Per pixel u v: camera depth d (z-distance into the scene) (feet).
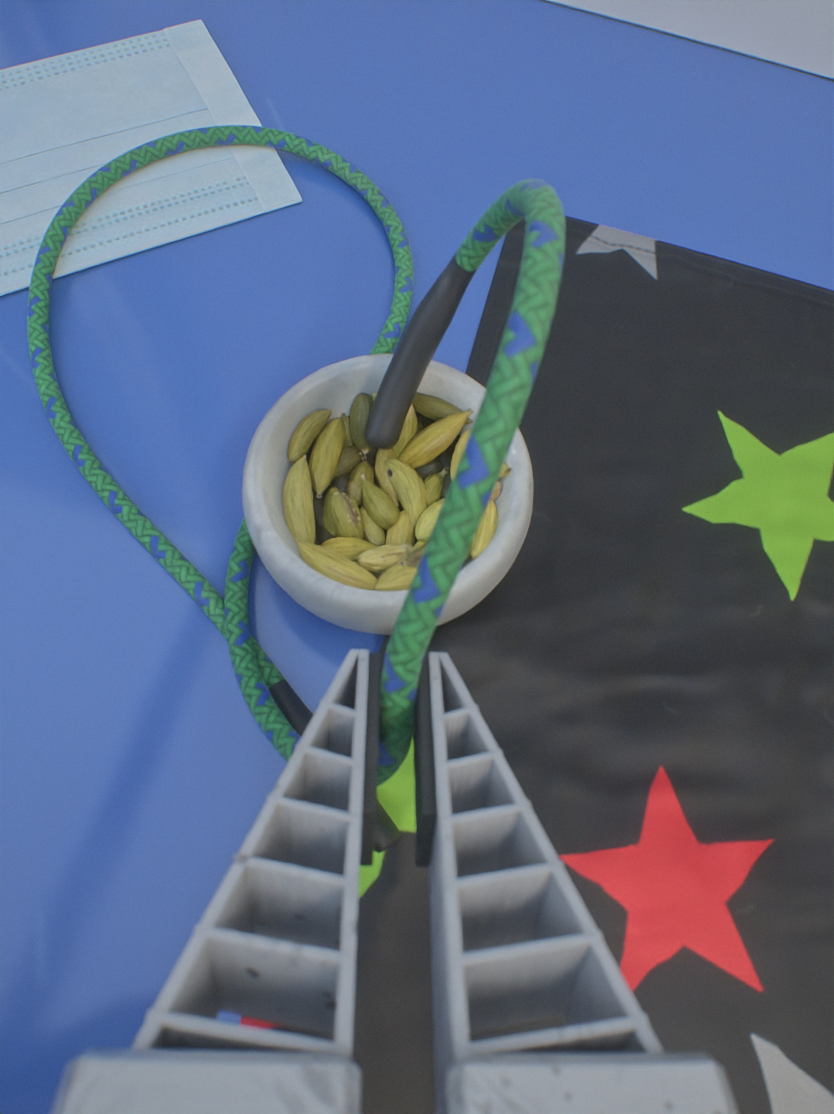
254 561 0.652
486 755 0.349
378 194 0.789
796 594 0.672
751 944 0.563
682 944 0.560
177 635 0.624
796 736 0.624
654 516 0.691
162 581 0.640
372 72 0.886
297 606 0.640
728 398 0.745
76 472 0.672
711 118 0.897
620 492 0.698
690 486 0.705
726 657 0.646
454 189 0.826
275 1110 0.212
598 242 0.808
